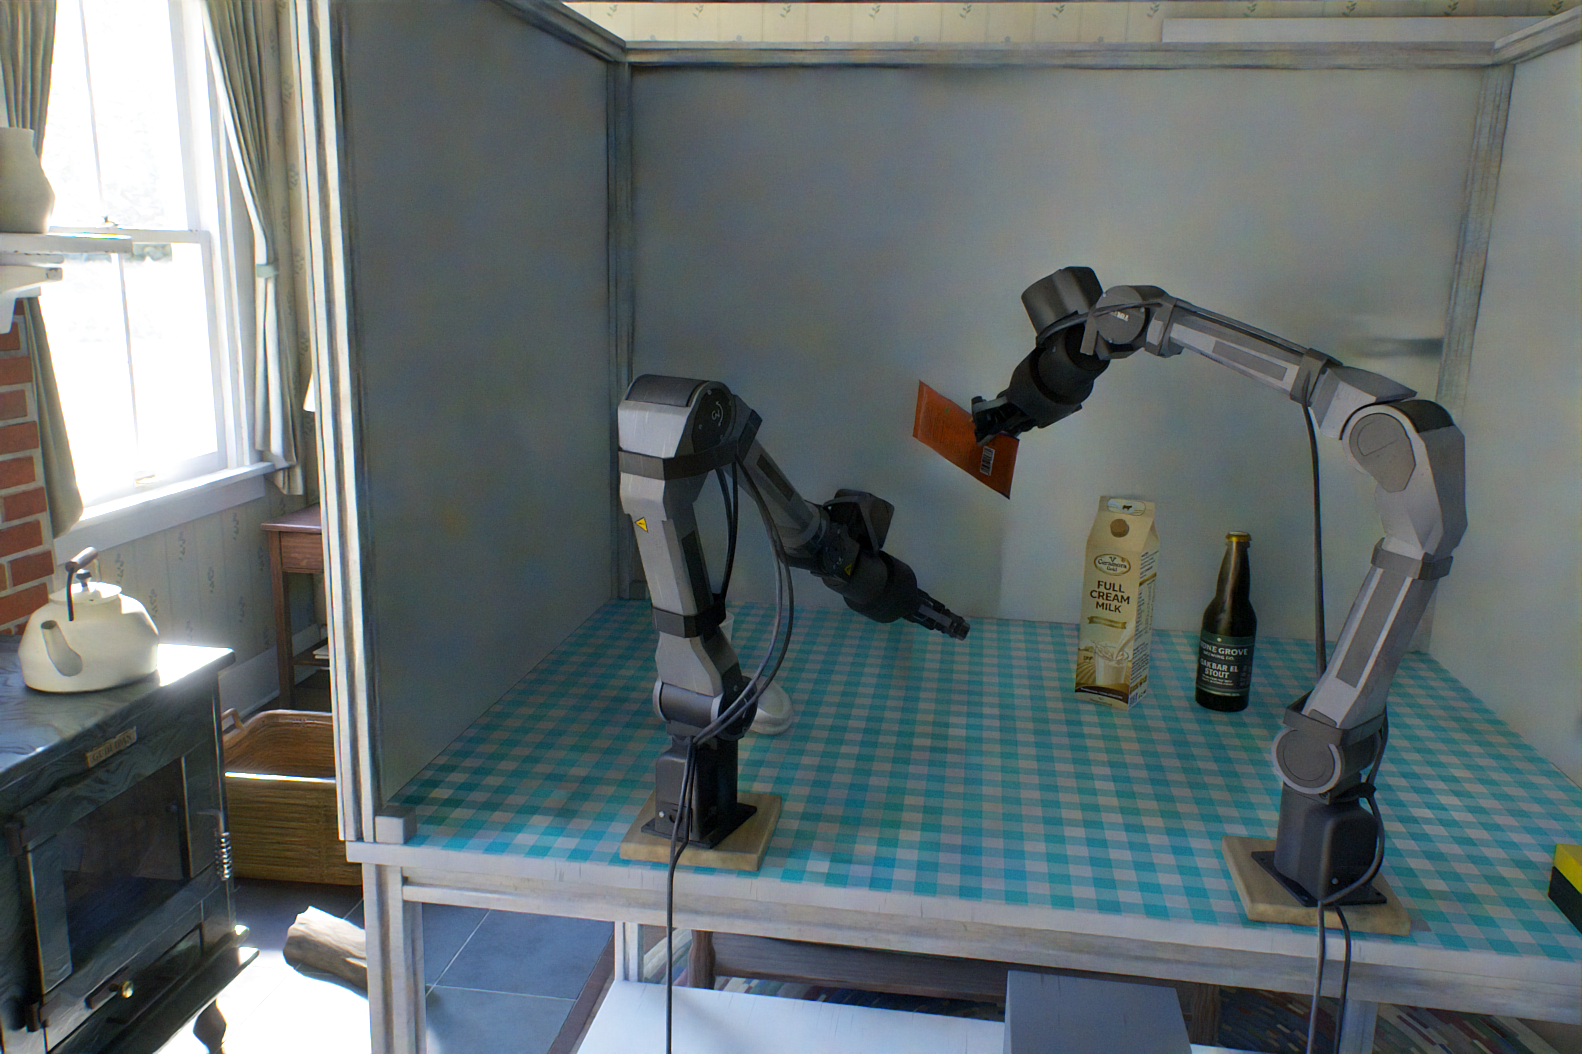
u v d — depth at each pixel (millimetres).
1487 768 1444
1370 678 1058
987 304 1880
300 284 4095
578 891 1182
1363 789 1101
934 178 1853
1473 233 1737
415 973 1257
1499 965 1058
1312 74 1751
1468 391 1774
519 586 1618
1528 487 1567
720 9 3731
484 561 1497
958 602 1985
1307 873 1105
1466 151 1744
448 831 1218
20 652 2028
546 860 1169
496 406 1506
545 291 1652
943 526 1962
